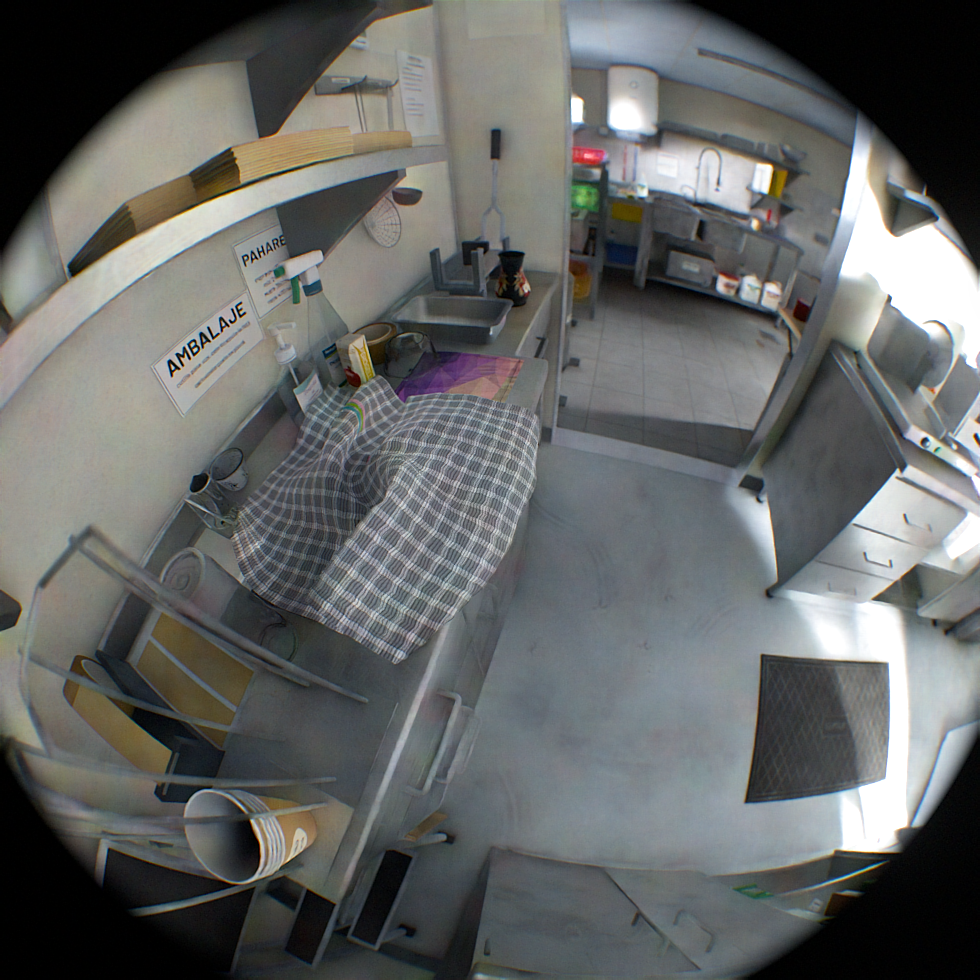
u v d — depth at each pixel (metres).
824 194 1.666
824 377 0.926
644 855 0.742
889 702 0.802
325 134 0.181
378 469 0.459
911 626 0.969
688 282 2.807
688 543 1.419
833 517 0.835
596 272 2.255
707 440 1.766
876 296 0.640
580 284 2.449
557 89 0.590
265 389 0.582
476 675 0.836
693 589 1.297
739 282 2.830
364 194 0.407
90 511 0.297
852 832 0.518
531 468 0.532
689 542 1.421
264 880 0.158
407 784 0.446
